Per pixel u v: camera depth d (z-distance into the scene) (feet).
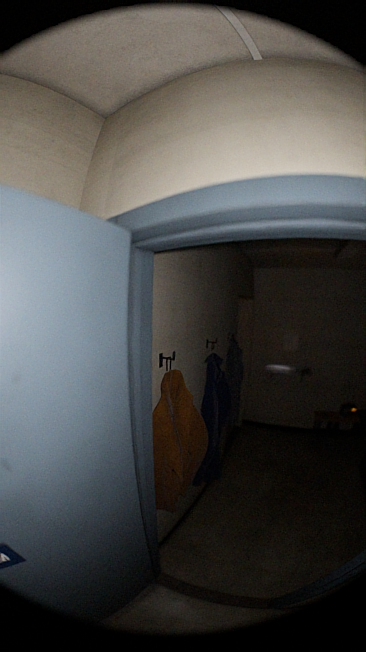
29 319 0.586
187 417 2.536
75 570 0.393
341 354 6.960
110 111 1.241
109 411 0.943
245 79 0.554
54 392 0.672
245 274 7.270
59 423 0.676
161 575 1.700
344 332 6.888
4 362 0.496
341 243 4.193
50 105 0.769
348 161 0.424
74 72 0.529
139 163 1.045
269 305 8.899
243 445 7.688
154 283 2.422
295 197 0.598
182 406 2.559
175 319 2.891
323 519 2.444
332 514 2.450
